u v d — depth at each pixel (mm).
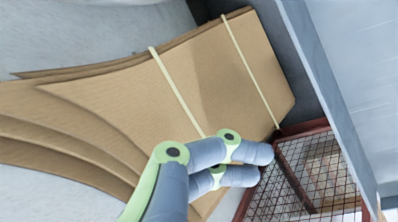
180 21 927
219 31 886
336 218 821
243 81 967
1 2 607
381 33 204
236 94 925
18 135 527
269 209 1112
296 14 167
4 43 584
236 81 934
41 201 558
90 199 587
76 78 538
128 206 90
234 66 934
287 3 156
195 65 775
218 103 843
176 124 682
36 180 557
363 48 210
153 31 792
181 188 97
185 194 97
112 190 596
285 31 1140
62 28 631
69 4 657
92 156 565
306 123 1365
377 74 220
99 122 547
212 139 133
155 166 100
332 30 204
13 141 536
